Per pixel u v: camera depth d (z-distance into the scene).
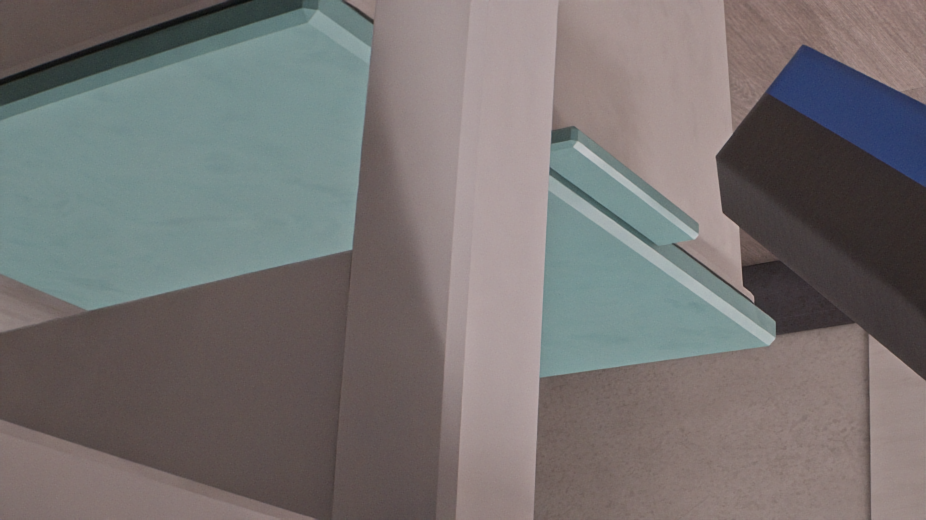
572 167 0.716
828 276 0.070
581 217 0.755
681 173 0.871
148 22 0.620
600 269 0.819
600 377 2.558
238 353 0.394
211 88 0.629
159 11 0.628
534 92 0.394
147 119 0.655
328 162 0.698
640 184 0.745
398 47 0.387
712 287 0.861
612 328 0.906
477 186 0.368
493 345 0.367
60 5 0.663
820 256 0.070
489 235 0.370
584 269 0.819
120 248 0.795
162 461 0.398
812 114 0.076
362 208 0.379
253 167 0.702
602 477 2.510
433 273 0.363
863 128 0.071
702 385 2.466
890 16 1.747
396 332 0.364
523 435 0.373
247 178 0.714
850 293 0.068
